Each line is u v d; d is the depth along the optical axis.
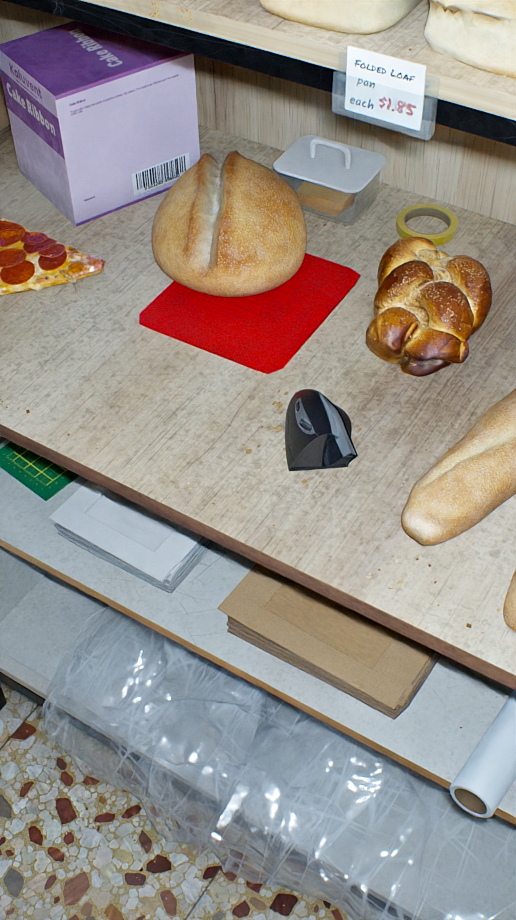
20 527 1.541
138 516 1.500
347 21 0.785
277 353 1.256
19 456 1.632
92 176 1.405
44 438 1.172
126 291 1.344
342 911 1.704
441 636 0.988
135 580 1.473
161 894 1.729
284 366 1.242
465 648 0.979
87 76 1.333
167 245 1.302
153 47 1.382
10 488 1.592
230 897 1.723
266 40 0.808
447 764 1.277
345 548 1.061
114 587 1.465
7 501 1.575
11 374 1.244
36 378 1.239
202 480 1.126
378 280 1.306
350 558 1.052
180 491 1.116
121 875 1.751
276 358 1.250
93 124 1.357
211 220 1.285
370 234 1.416
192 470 1.136
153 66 1.357
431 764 1.278
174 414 1.194
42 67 1.352
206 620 1.425
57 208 1.468
